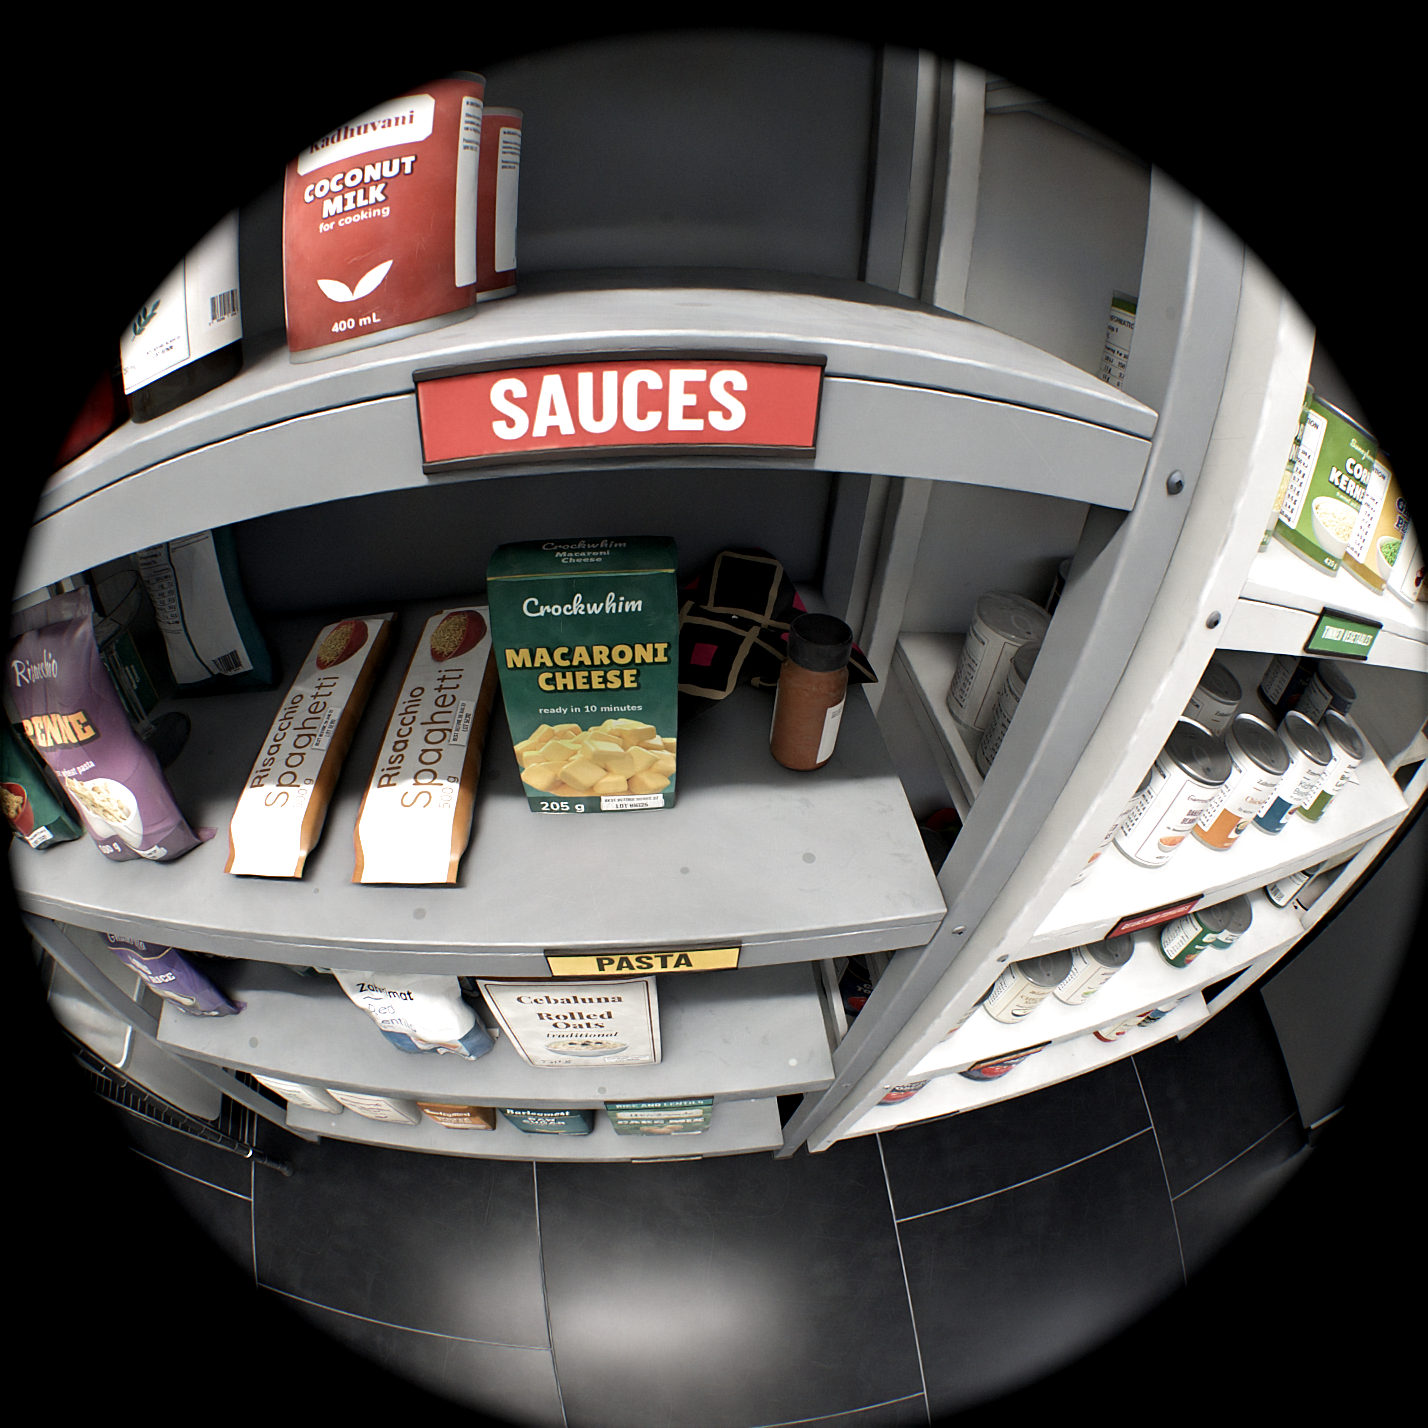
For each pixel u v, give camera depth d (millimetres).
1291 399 153
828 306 222
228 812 387
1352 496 221
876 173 343
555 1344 671
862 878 393
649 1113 766
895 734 800
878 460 181
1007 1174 927
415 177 125
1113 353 294
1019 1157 950
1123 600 224
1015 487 190
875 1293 772
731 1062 624
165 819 321
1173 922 748
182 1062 563
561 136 309
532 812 415
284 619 562
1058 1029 693
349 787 416
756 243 401
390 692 489
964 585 656
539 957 358
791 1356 681
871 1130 901
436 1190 861
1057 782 299
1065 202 355
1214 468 201
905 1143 992
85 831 346
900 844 412
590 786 399
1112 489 191
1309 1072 857
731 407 163
